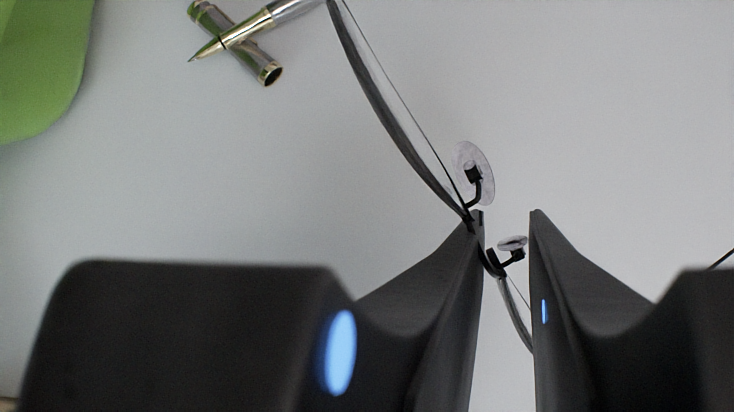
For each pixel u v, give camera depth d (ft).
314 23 0.957
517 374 0.891
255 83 0.968
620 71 0.883
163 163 0.988
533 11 0.906
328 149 0.946
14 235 1.033
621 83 0.882
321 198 0.945
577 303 0.256
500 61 0.911
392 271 0.925
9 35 0.708
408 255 0.922
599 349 0.180
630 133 0.878
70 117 1.021
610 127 0.883
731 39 0.852
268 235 0.956
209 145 0.976
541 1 0.904
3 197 1.041
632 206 0.874
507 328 0.896
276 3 0.901
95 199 1.006
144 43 1.003
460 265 0.328
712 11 0.859
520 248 0.449
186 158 0.981
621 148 0.879
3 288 1.035
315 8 0.958
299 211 0.950
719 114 0.855
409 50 0.933
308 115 0.953
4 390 1.031
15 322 1.028
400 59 0.935
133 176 0.995
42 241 1.021
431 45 0.928
